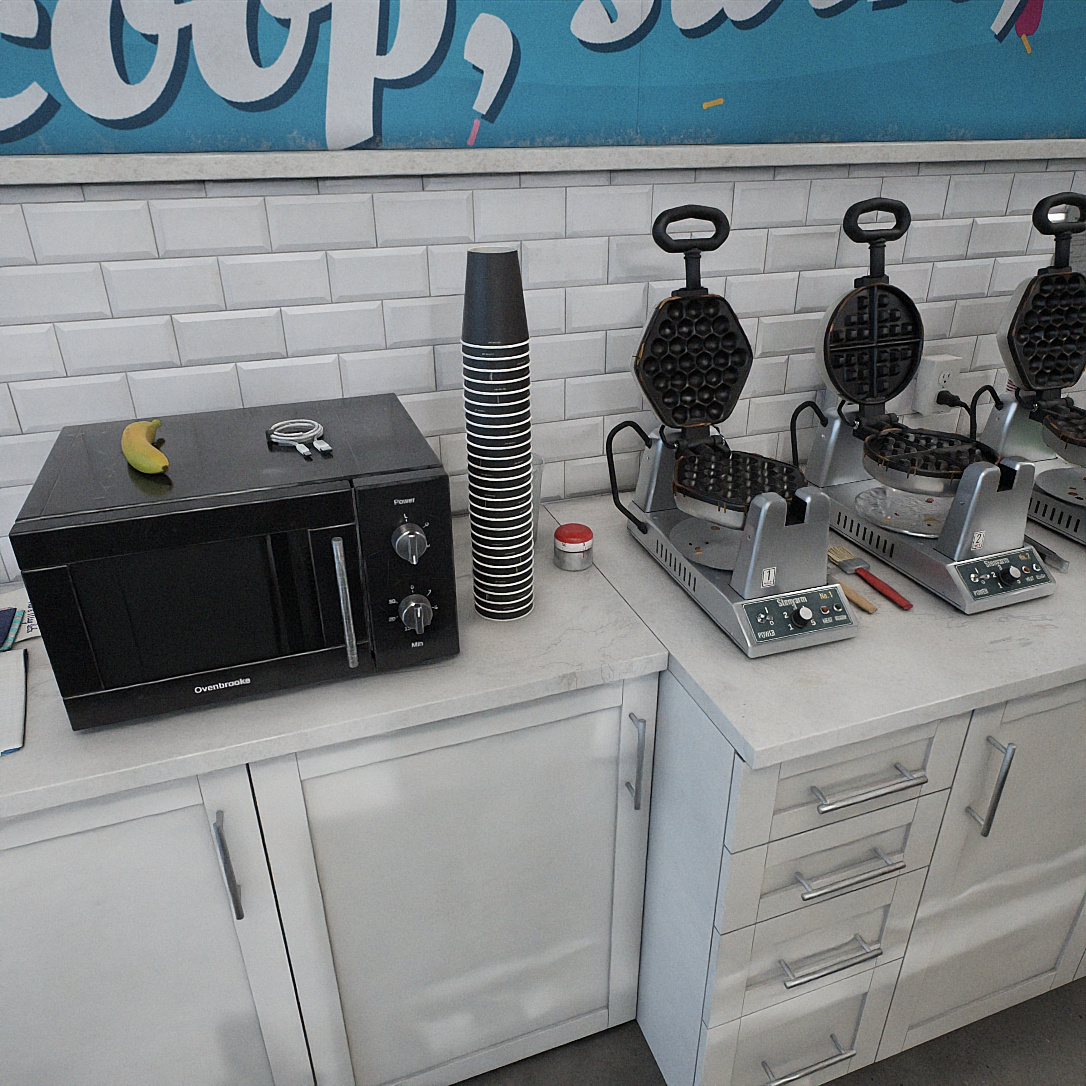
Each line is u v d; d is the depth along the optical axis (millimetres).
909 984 1347
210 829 1024
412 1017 1301
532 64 1340
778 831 1055
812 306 1574
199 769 951
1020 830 1271
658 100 1430
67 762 930
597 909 1341
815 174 1462
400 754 1066
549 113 1380
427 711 1025
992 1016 1608
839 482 1467
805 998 1255
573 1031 1451
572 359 1455
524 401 1066
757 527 1079
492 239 1324
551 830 1228
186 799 987
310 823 1072
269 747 970
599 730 1175
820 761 1024
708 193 1410
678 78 1426
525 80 1346
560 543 1304
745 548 1109
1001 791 1118
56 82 1148
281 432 1109
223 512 905
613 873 1314
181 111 1210
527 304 1386
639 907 1365
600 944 1383
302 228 1223
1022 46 1619
